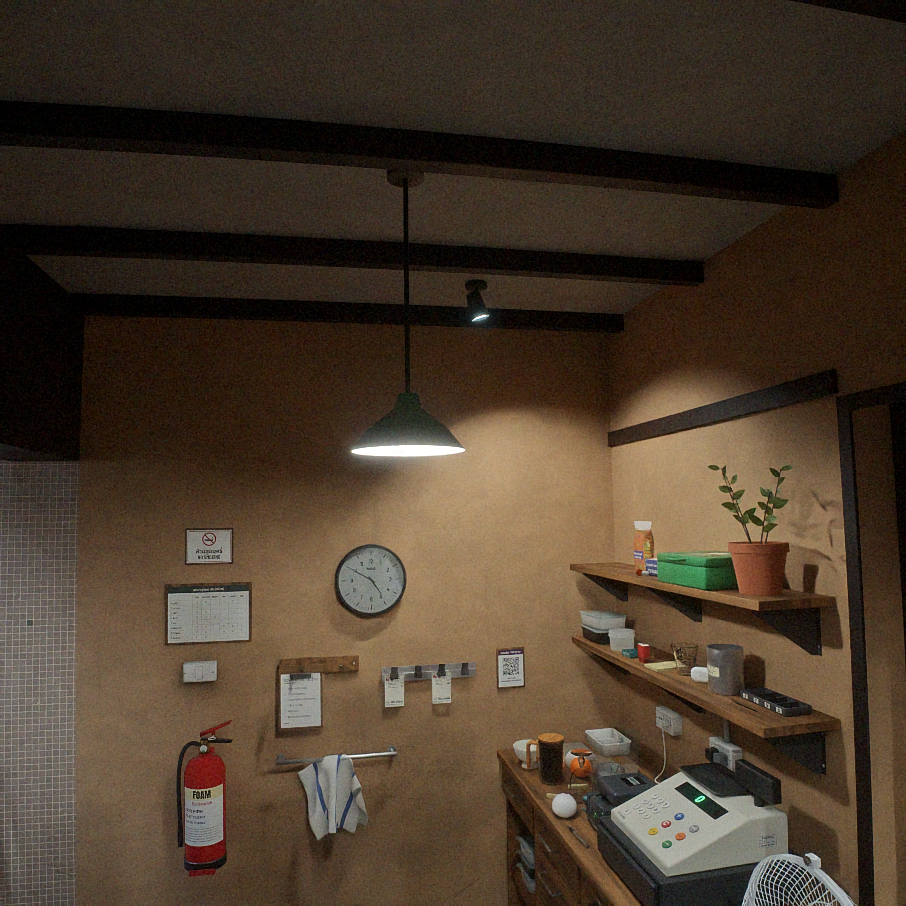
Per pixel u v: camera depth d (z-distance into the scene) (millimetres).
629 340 2721
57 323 2260
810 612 1673
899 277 1425
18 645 2388
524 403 2840
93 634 2441
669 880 1507
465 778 2656
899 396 1418
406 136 1394
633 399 2688
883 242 1466
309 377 2676
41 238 1799
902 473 1594
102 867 2375
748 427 1957
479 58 1176
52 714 2390
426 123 1377
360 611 2596
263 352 2650
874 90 1264
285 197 1692
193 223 1829
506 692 2718
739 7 1050
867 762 1494
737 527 2010
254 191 1656
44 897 2329
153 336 2574
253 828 2488
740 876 1532
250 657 2541
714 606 2127
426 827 2610
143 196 1662
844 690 1581
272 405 2639
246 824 2485
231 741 2401
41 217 1757
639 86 1260
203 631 2505
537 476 2823
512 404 2829
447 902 2600
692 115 1356
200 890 2432
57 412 2266
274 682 2550
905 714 1569
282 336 2670
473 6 1049
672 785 1828
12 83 1198
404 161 1397
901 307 1422
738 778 1704
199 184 1611
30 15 1031
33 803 2351
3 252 1810
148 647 2474
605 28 1101
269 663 2553
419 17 1071
